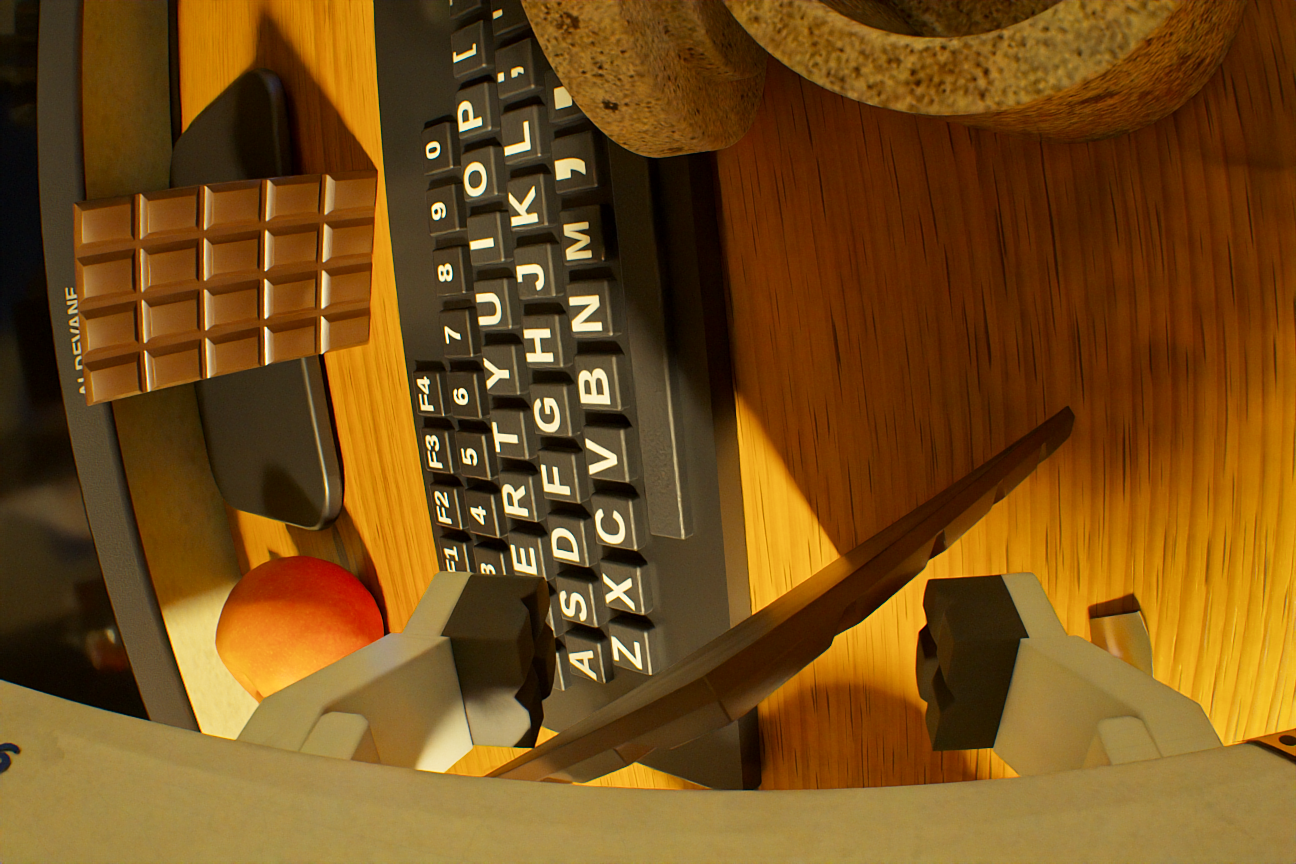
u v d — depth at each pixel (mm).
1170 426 148
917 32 150
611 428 226
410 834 58
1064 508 167
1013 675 94
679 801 63
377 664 92
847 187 186
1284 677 137
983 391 175
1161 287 144
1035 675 90
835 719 219
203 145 393
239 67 381
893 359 188
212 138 383
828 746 222
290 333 300
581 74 130
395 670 91
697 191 202
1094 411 159
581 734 95
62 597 326
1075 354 160
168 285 256
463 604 105
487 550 272
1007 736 96
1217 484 143
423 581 344
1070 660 86
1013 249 164
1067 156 151
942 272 176
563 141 215
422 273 270
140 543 362
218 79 402
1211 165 132
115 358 249
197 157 402
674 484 217
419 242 268
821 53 119
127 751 63
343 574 361
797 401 207
